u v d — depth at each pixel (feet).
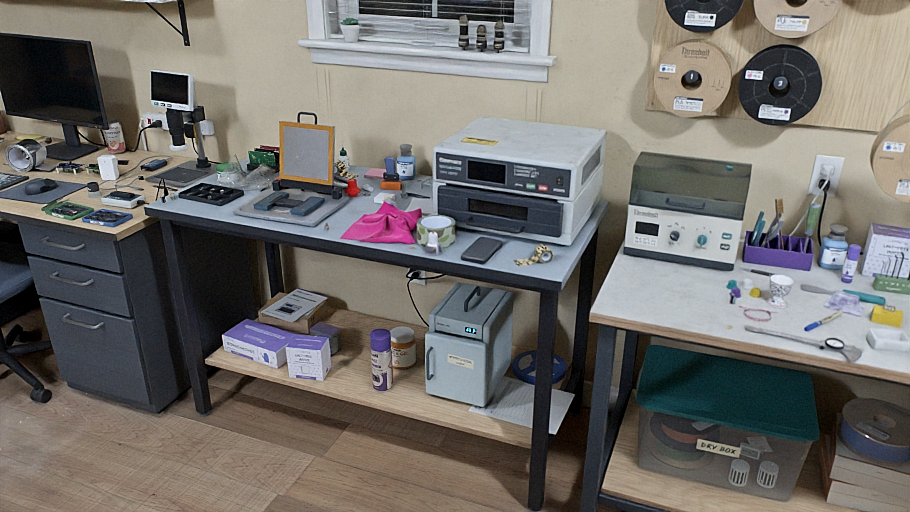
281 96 8.508
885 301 5.819
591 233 6.777
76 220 7.430
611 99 7.093
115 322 7.839
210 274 8.810
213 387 8.944
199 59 8.731
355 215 7.056
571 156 6.242
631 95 7.006
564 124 7.371
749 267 6.359
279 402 8.677
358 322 8.941
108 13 8.961
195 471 7.620
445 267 6.191
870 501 6.340
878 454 6.193
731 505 6.453
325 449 7.932
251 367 8.067
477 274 6.099
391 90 7.943
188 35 8.641
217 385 8.980
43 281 8.018
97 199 7.958
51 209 7.621
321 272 9.376
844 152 6.512
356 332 8.732
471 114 7.706
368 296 9.246
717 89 6.397
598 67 7.015
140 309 7.824
